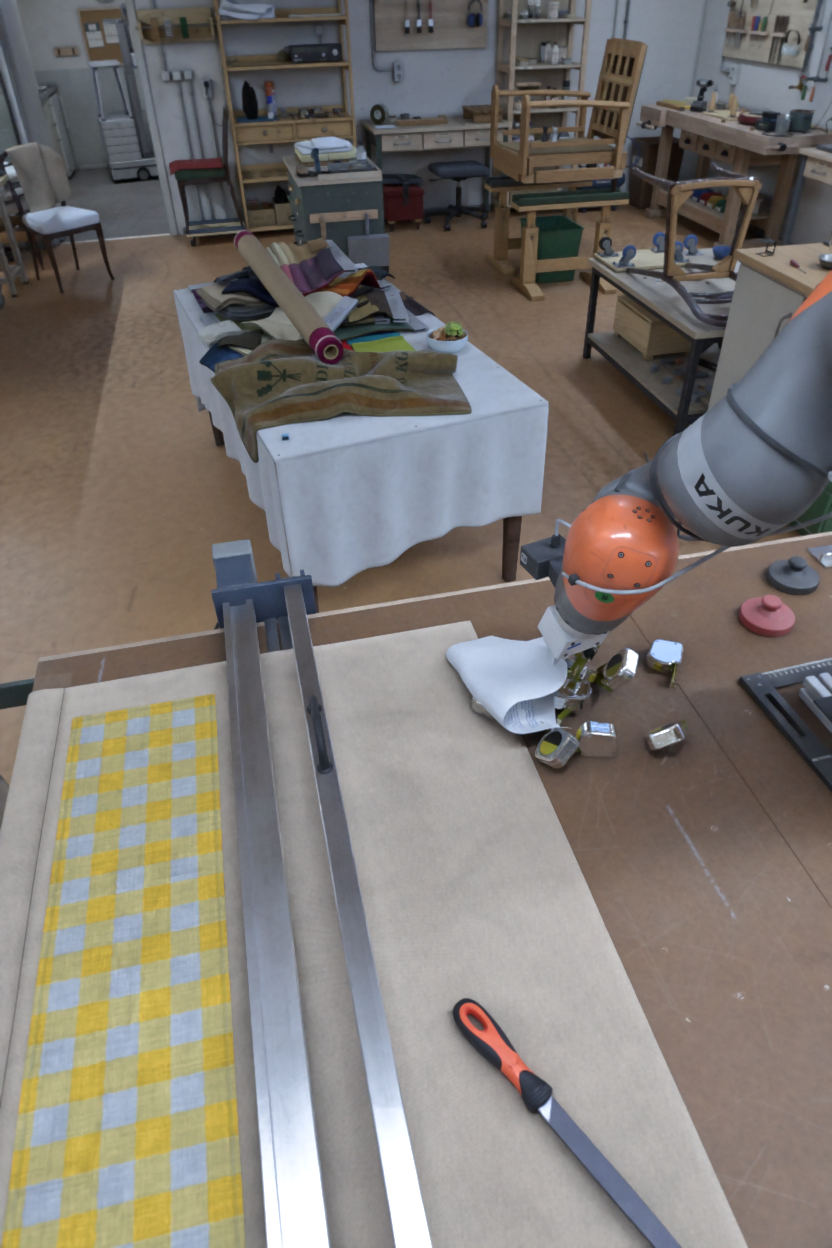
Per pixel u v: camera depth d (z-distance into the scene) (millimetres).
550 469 3587
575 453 3701
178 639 1341
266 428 2351
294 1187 696
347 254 4685
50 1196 723
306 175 4460
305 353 2672
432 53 6563
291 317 2721
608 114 5249
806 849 1002
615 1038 828
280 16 6156
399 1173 682
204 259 6355
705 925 925
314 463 2256
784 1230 695
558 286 5642
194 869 994
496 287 5645
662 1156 742
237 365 2467
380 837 1027
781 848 1004
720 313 3563
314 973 885
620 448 3732
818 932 915
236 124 6227
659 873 980
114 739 1165
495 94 5272
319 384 2403
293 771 1110
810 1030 830
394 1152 695
